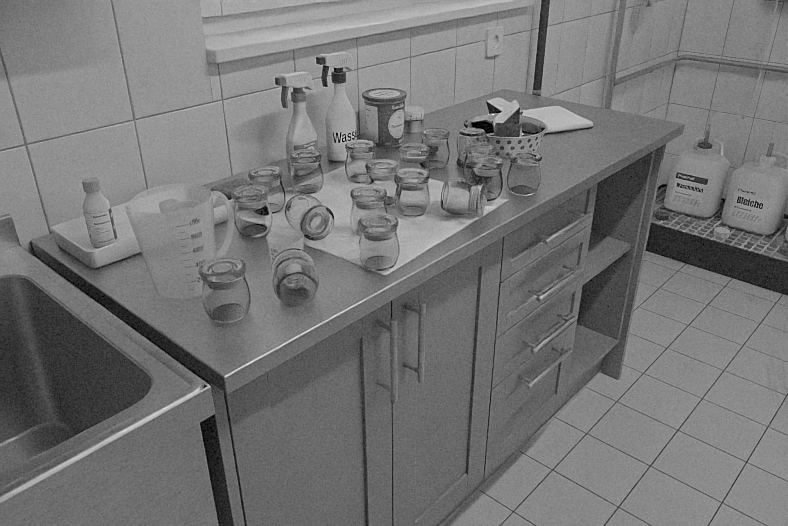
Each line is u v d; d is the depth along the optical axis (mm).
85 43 1176
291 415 1057
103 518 792
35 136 1164
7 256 1154
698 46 3153
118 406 990
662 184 3483
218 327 958
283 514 1125
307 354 1027
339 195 1391
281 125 1561
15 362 1154
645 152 1694
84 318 980
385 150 1648
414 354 1257
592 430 2070
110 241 1167
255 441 1001
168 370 870
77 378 1083
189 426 839
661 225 3037
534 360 1692
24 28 1097
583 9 2425
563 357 1717
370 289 1052
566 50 2428
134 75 1261
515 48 2180
